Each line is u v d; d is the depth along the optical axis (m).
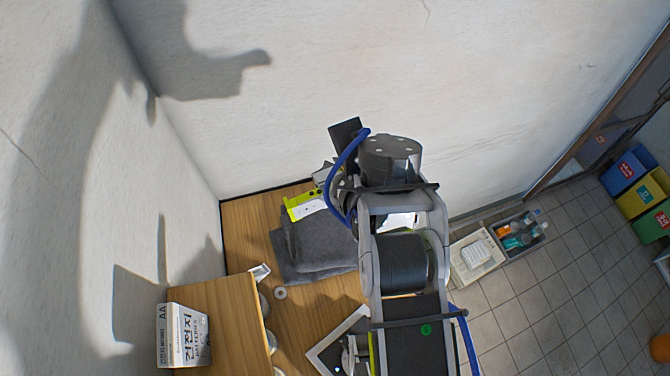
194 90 0.482
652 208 1.517
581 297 1.331
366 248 0.212
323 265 0.640
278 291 0.638
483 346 1.236
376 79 0.594
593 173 1.874
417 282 0.211
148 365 0.241
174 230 0.432
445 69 0.619
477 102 0.757
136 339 0.239
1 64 0.129
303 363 0.544
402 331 0.195
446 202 1.343
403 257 0.212
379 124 0.722
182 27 0.380
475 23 0.523
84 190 0.224
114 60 0.314
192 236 0.509
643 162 1.566
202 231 0.576
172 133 0.518
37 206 0.158
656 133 1.421
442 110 0.745
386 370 0.180
